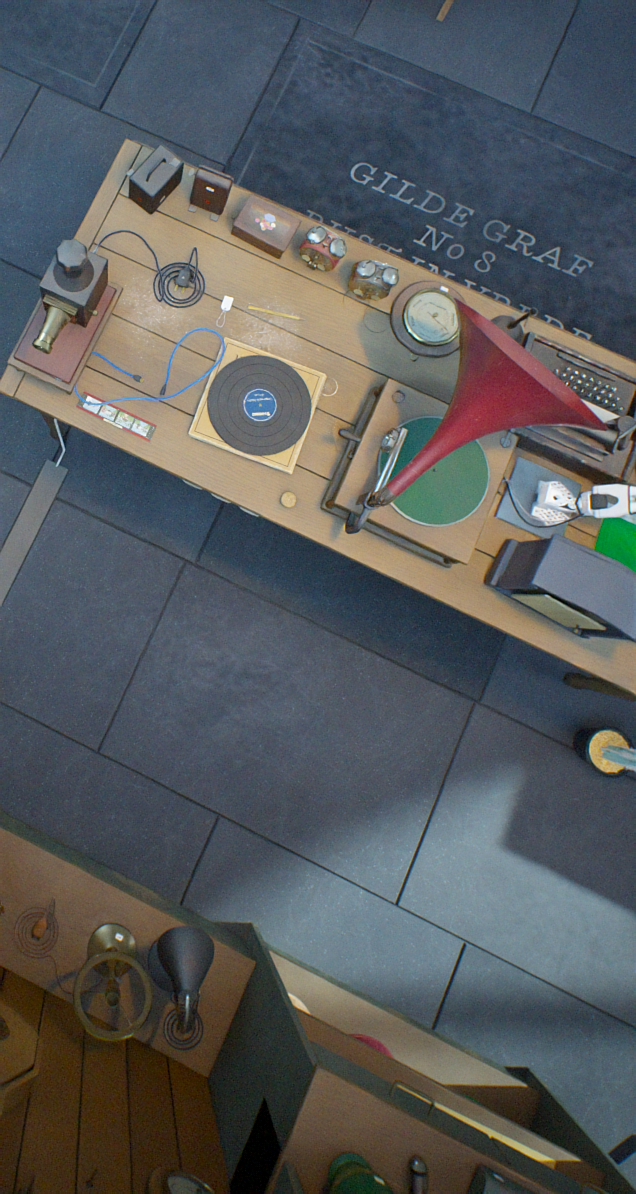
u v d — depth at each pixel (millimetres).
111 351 2116
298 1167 1731
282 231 2102
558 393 1698
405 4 3133
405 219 2979
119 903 2415
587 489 2040
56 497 2822
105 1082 2075
